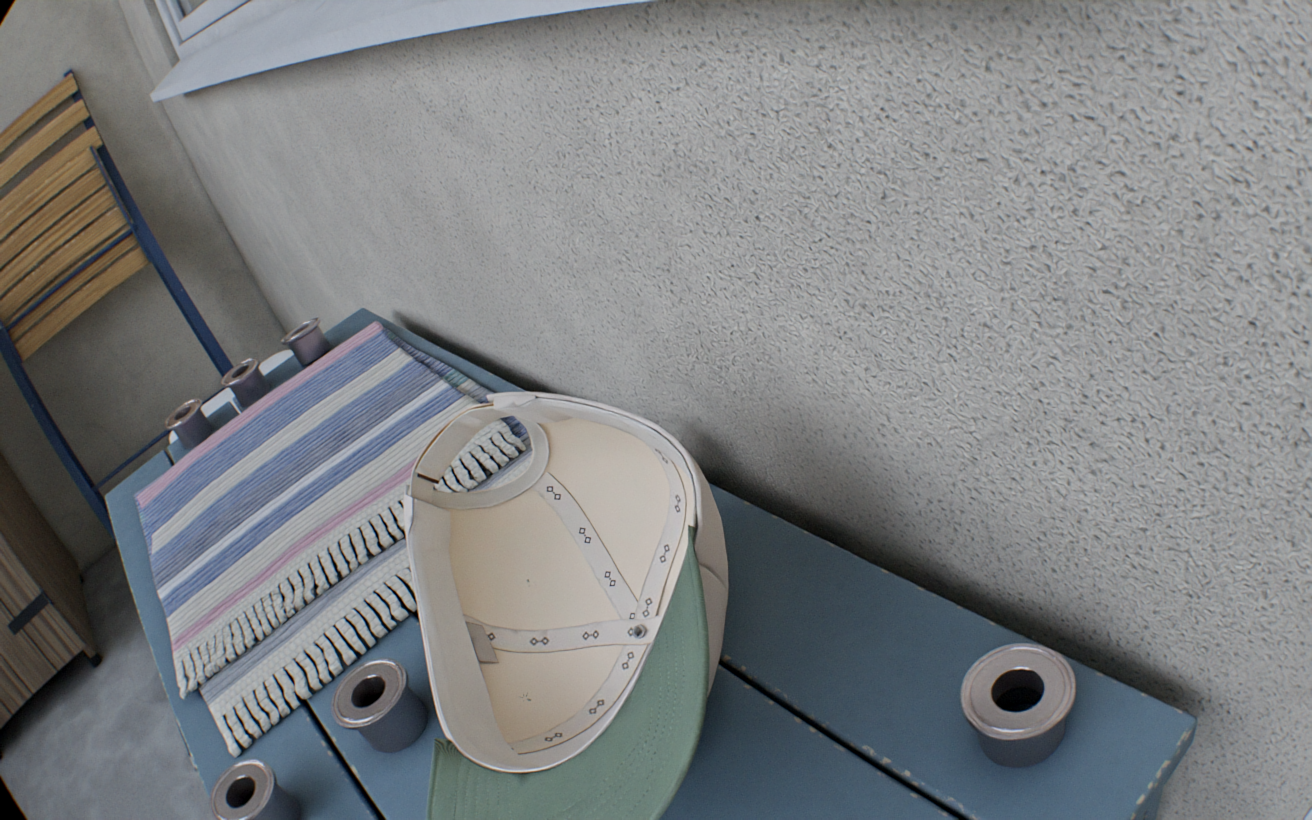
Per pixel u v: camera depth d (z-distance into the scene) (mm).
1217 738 397
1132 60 248
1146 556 375
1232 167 242
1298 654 321
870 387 464
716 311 533
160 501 828
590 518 535
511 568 534
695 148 452
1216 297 275
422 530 486
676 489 490
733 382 569
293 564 664
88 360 1715
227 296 1890
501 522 534
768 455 592
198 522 767
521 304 760
